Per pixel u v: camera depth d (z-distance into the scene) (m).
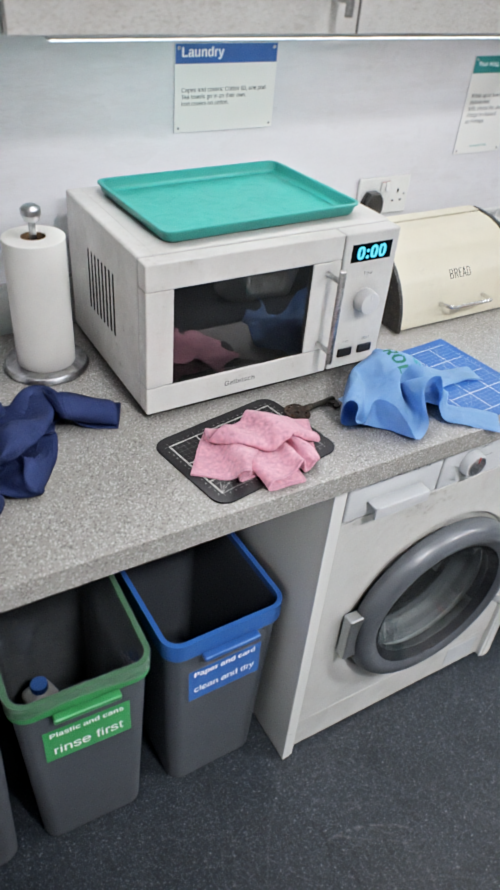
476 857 1.486
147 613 1.304
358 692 1.664
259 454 1.053
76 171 1.241
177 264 0.992
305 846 1.484
